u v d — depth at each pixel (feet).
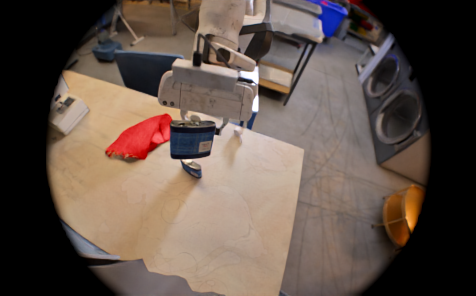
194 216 1.956
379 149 6.123
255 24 1.151
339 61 10.087
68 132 2.206
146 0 11.752
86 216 1.733
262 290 1.648
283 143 2.709
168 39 8.501
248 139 2.649
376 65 7.592
